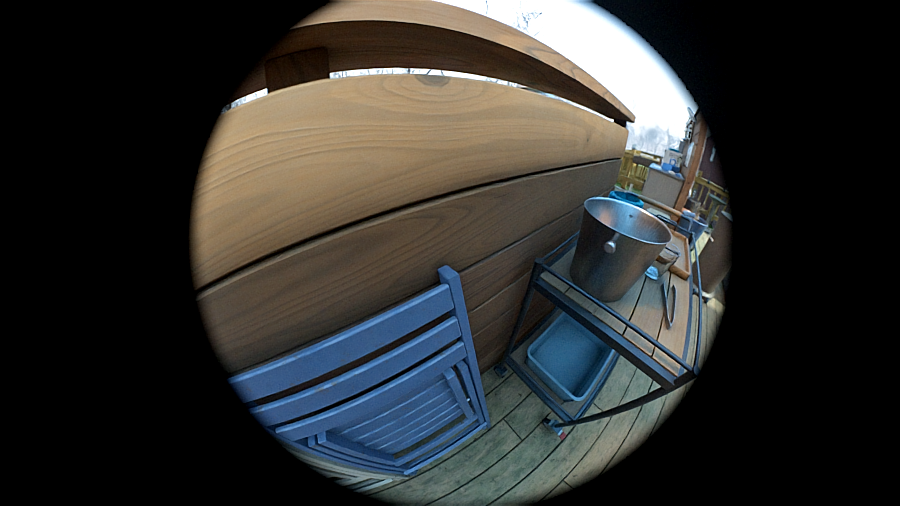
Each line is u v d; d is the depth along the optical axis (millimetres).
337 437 229
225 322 112
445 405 410
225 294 108
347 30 82
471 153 220
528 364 660
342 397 199
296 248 153
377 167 165
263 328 148
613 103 359
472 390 405
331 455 211
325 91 106
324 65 102
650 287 347
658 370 194
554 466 447
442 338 278
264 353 156
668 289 332
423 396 344
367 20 79
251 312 133
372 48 125
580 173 436
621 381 706
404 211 208
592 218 299
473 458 532
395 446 357
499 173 263
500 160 253
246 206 104
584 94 316
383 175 172
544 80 265
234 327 121
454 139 197
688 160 1241
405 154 175
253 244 118
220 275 101
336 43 95
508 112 219
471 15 113
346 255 186
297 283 161
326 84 103
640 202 370
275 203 121
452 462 518
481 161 234
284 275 149
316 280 174
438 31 113
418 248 242
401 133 162
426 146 183
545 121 268
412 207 215
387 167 171
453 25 113
